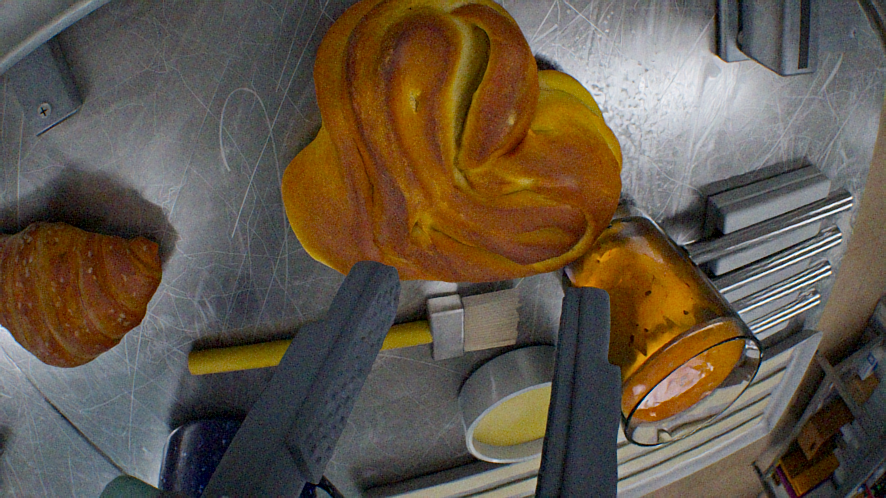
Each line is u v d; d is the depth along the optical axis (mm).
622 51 223
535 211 209
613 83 233
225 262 253
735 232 285
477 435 353
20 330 190
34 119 168
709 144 266
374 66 174
